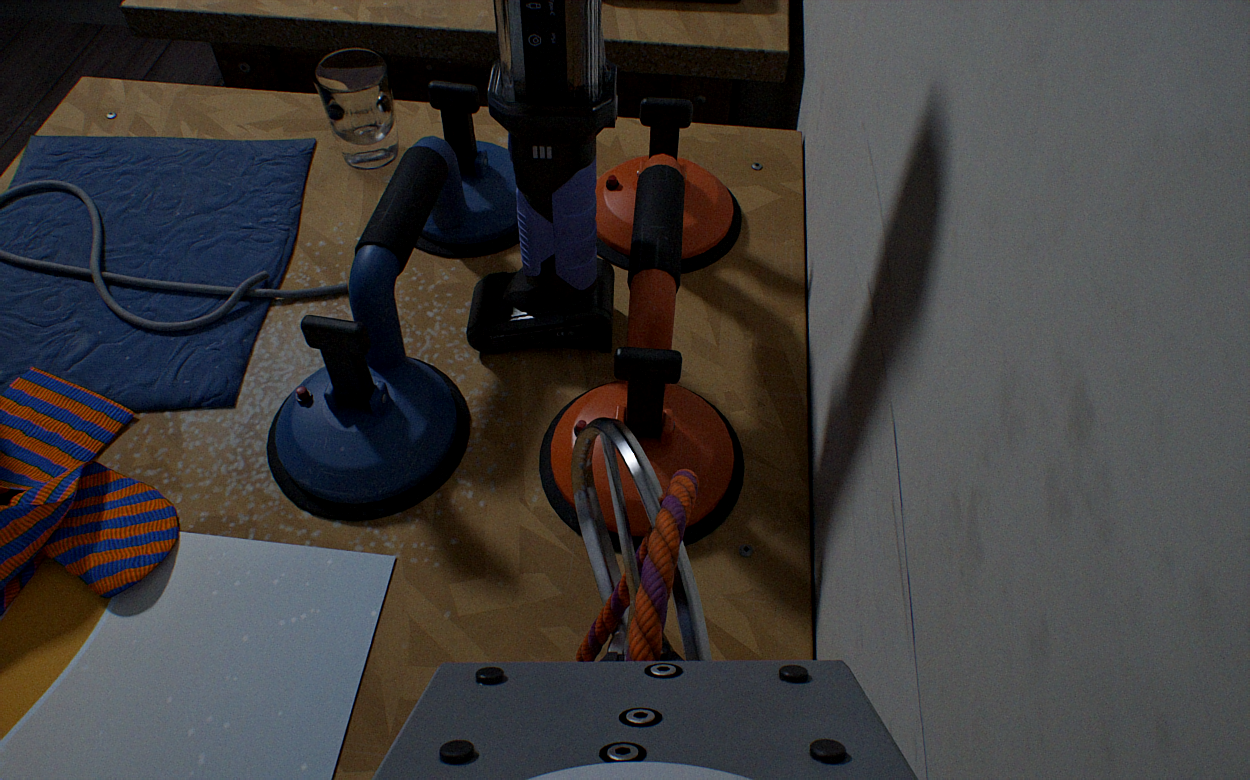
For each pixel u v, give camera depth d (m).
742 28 0.771
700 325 0.590
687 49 0.757
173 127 0.717
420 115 0.728
